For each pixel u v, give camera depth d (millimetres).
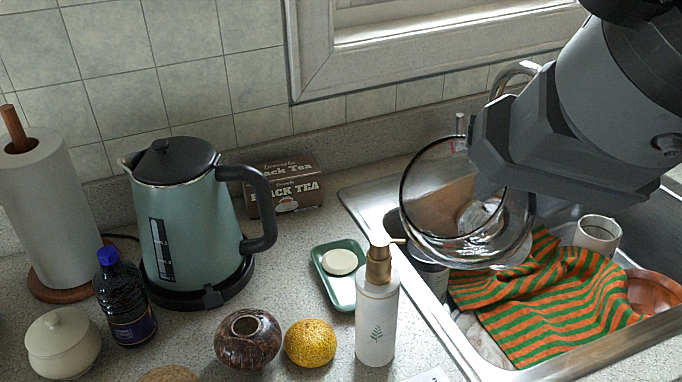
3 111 691
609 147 268
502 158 327
